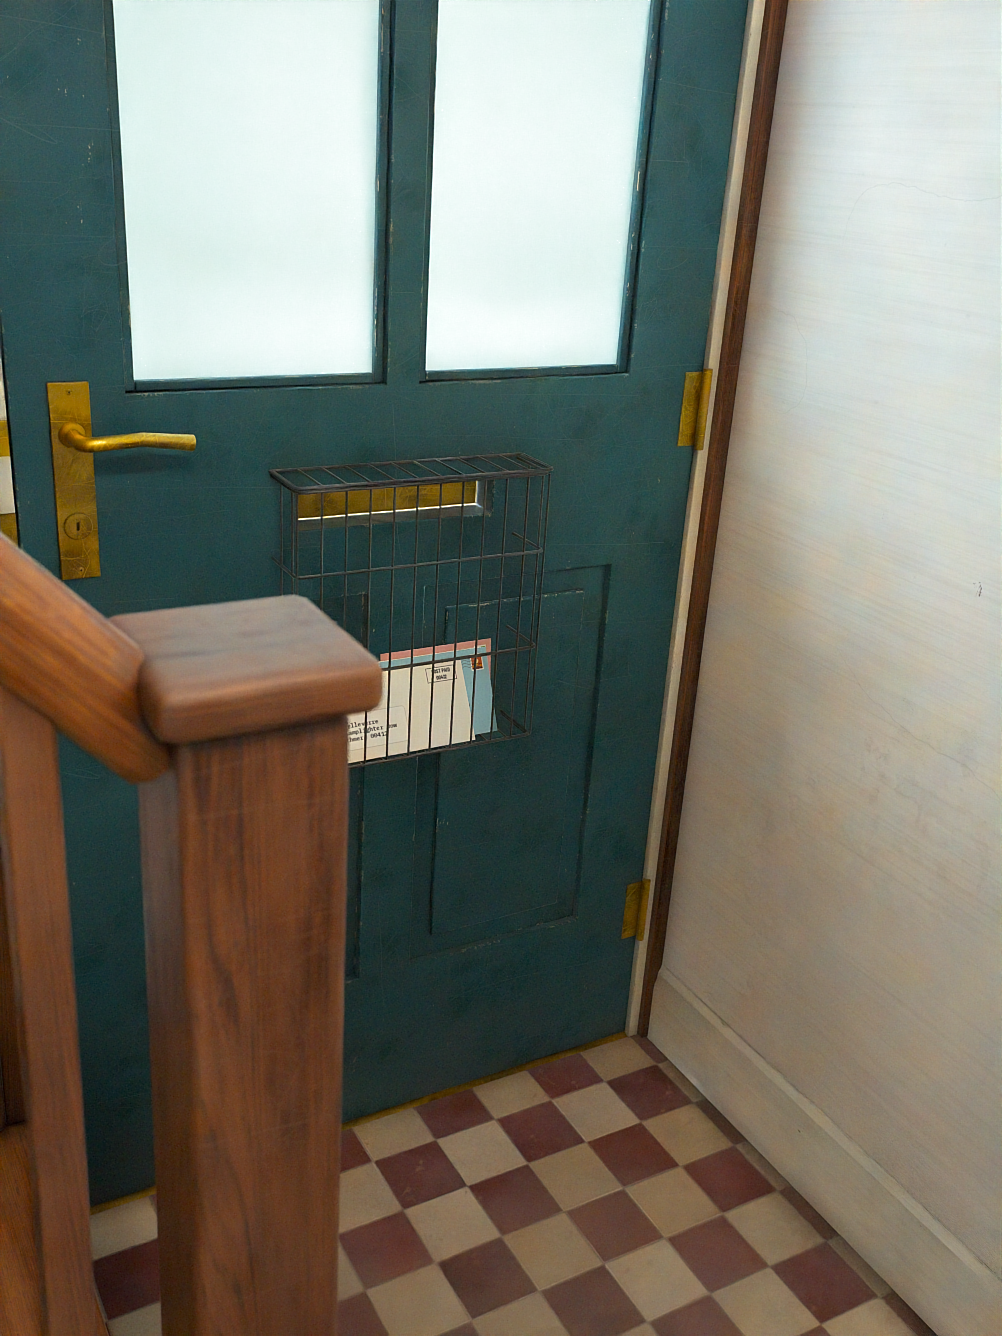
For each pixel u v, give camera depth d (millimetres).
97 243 1352
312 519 1626
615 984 2151
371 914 1848
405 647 1713
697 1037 2079
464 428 1638
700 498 1857
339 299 1519
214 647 652
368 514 1661
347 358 1550
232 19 1357
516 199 1582
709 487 1842
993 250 1415
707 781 1988
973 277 1441
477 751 1841
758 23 1627
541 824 1950
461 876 1911
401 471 1616
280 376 1507
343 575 1629
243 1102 723
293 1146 752
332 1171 775
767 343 1739
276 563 1559
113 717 622
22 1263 1478
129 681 623
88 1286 758
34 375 1368
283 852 675
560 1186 1892
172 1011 714
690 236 1698
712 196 1692
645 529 1837
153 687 610
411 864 1850
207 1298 763
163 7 1323
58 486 1416
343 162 1465
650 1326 1686
